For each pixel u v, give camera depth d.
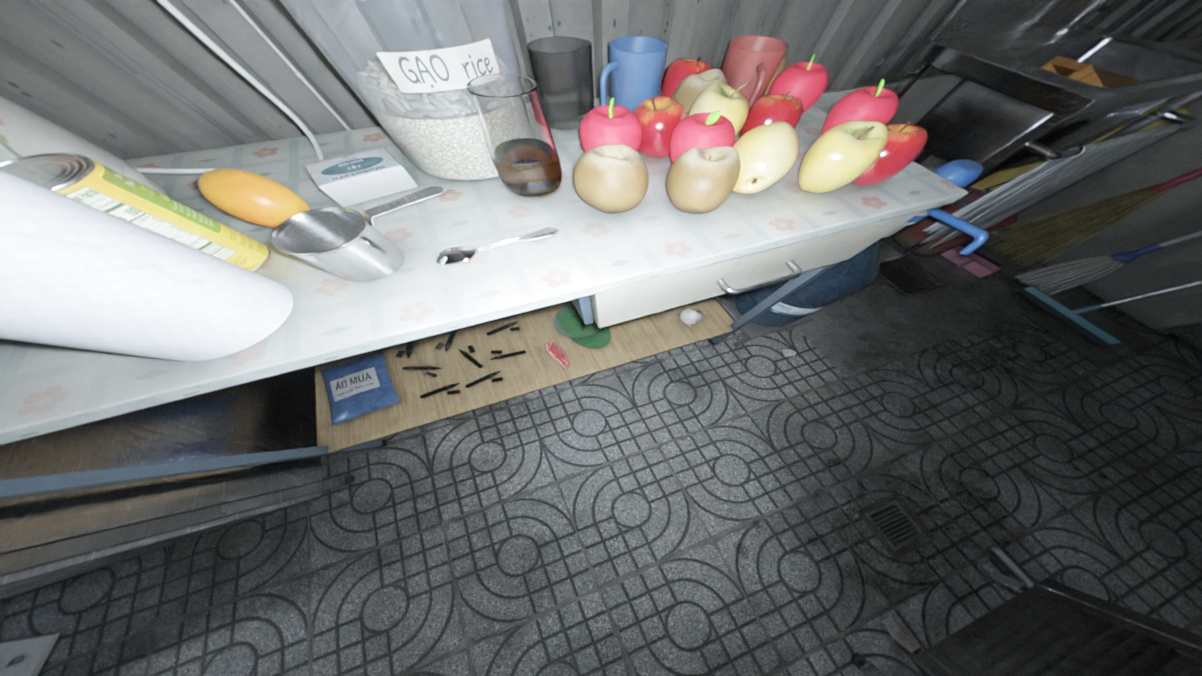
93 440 0.465
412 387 0.800
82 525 0.421
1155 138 0.542
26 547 0.378
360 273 0.246
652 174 0.349
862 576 0.763
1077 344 1.129
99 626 0.691
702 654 0.685
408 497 0.834
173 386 0.210
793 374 1.045
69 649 0.671
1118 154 0.561
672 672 0.669
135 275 0.163
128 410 0.216
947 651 0.617
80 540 0.412
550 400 0.982
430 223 0.300
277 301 0.234
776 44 0.346
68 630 0.686
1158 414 0.995
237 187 0.237
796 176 0.353
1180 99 0.557
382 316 0.242
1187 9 0.717
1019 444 0.937
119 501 0.460
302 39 0.322
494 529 0.799
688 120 0.287
